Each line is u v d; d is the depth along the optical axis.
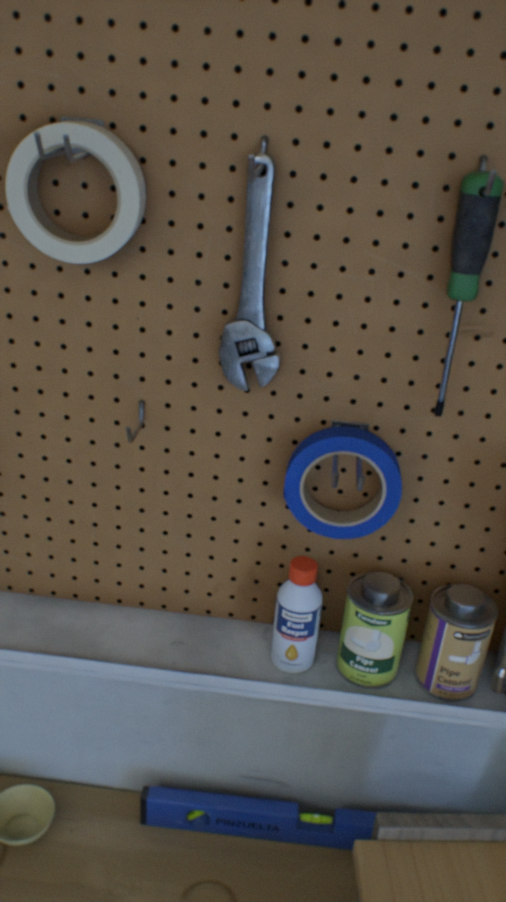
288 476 0.806
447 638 0.825
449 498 0.842
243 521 0.882
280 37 0.653
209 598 0.938
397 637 0.841
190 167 0.709
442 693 0.857
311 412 0.811
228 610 0.943
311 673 0.882
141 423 0.825
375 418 0.807
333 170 0.698
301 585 0.832
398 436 0.814
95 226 0.742
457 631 0.816
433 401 0.792
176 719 1.069
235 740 1.077
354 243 0.726
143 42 0.665
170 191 0.720
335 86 0.666
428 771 1.068
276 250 0.736
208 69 0.670
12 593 0.961
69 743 1.113
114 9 0.656
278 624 0.859
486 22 0.634
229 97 0.678
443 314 0.749
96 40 0.668
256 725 1.060
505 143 0.674
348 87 0.666
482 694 0.873
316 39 0.651
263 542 0.892
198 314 0.773
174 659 0.886
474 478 0.828
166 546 0.908
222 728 1.069
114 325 0.787
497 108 0.662
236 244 0.737
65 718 1.090
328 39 0.650
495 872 0.789
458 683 0.848
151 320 0.781
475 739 1.032
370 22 0.642
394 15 0.638
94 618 0.934
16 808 1.092
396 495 0.804
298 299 0.756
